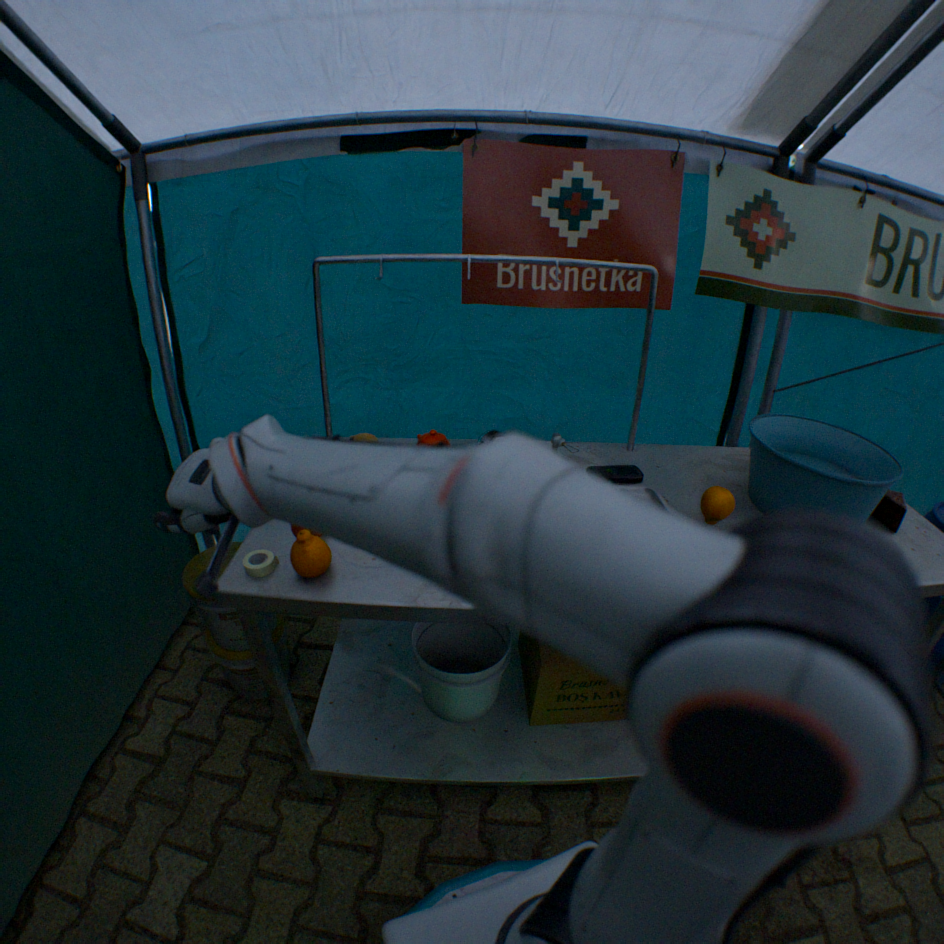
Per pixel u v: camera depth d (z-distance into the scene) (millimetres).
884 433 1548
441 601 734
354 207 1285
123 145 1082
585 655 178
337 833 1037
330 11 764
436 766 1062
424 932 416
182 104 1012
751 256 1210
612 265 1025
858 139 985
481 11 781
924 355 1375
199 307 1424
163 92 954
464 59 926
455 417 1600
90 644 1127
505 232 1233
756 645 112
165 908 798
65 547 1063
